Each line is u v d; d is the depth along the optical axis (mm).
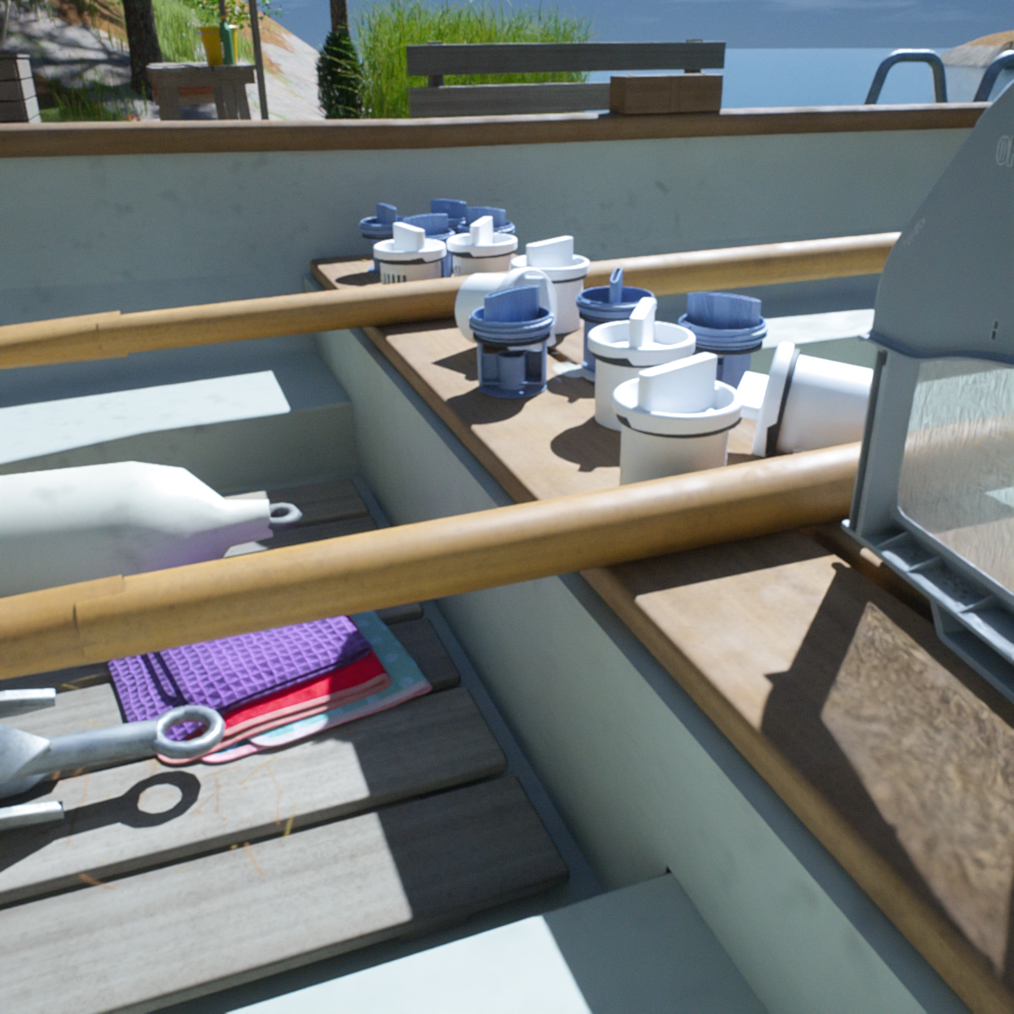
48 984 467
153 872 532
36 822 549
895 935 313
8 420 1026
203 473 1035
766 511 498
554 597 541
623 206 1397
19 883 525
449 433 730
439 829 560
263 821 568
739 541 519
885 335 437
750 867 377
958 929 288
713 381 560
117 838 556
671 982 397
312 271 1233
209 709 610
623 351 635
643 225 1408
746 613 453
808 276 1071
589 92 3713
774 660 418
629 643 471
